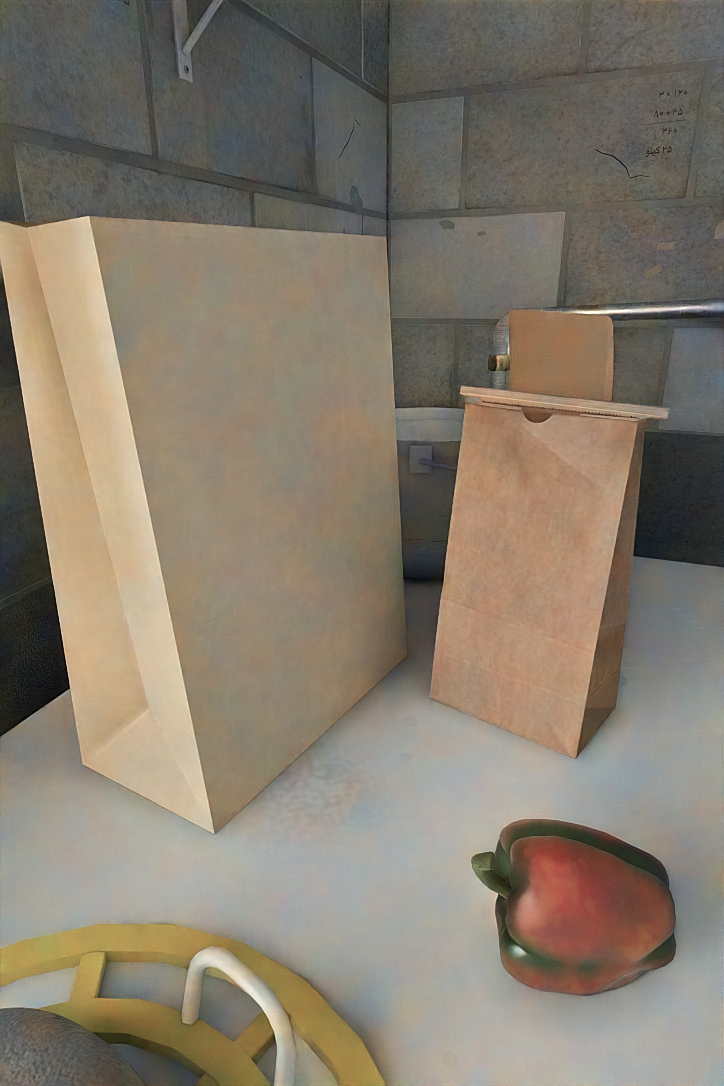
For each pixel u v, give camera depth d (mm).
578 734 492
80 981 335
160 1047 308
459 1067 304
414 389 1472
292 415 457
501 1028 319
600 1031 318
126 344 349
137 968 349
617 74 1152
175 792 449
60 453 398
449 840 427
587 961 309
